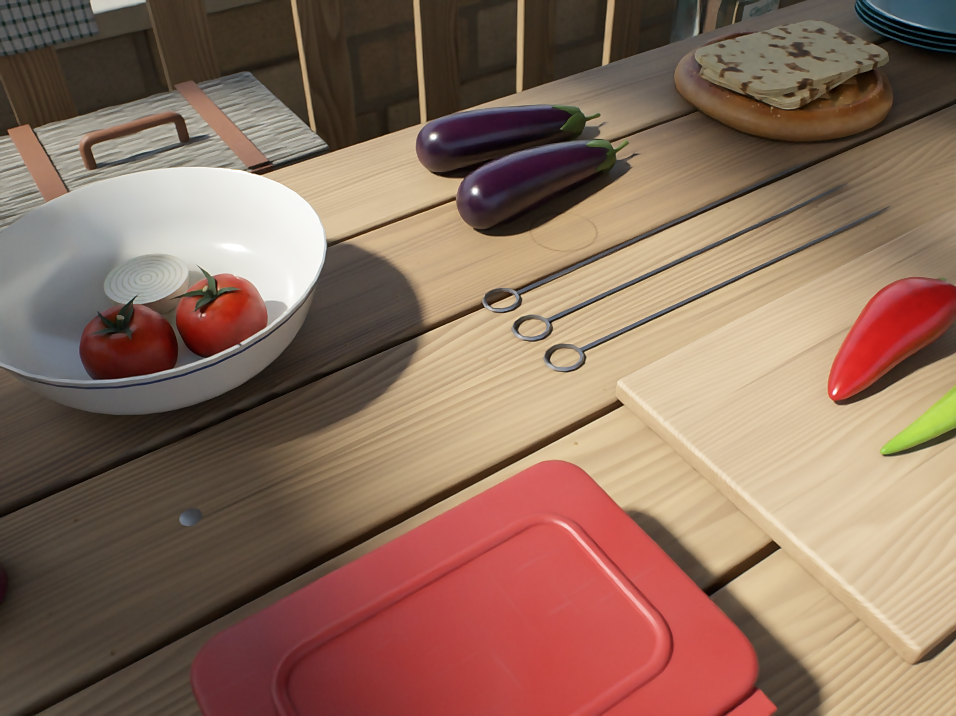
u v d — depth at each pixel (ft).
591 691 1.352
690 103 3.218
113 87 6.042
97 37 5.722
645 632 1.425
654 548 1.544
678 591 1.480
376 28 6.951
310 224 2.266
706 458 1.920
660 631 1.415
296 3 5.110
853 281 2.370
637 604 1.454
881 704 1.564
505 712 1.330
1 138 3.765
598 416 2.139
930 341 2.082
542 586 1.490
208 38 4.937
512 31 7.708
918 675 1.603
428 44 5.768
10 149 3.699
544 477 1.665
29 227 2.263
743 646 1.404
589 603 1.465
